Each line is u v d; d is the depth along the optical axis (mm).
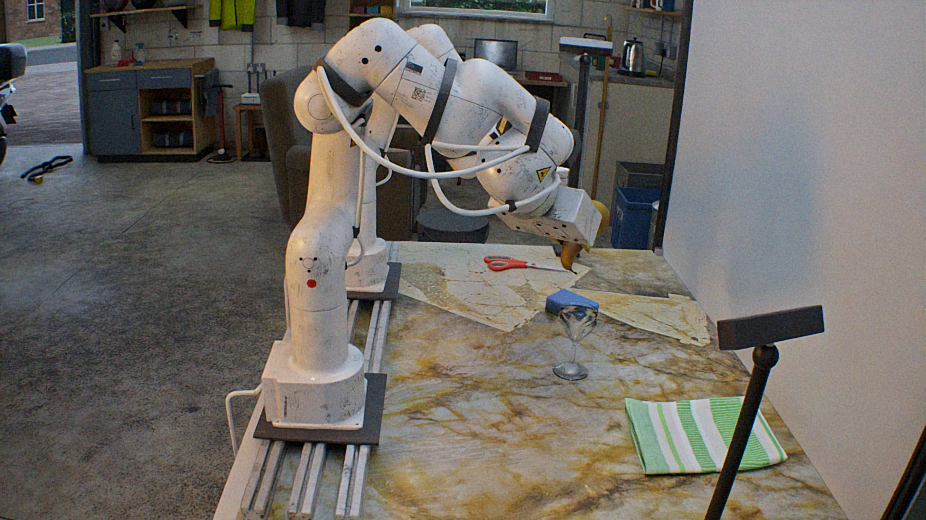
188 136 4985
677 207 1583
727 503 840
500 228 3890
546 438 975
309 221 859
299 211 3111
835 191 892
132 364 2318
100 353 2363
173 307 2762
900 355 720
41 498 1601
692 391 1104
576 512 828
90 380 2187
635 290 1480
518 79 4592
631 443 968
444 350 1200
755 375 607
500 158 747
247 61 5090
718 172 1337
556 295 1361
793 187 1022
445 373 1129
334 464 893
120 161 4967
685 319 1357
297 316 872
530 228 950
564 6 4948
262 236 3589
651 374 1152
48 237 3431
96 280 2954
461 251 1640
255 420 974
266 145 5213
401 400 1048
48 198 4092
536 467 912
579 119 1525
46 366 2231
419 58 746
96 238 3450
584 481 886
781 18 1031
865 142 808
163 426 2002
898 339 727
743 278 1211
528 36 5046
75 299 2756
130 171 4732
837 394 864
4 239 3371
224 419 2074
